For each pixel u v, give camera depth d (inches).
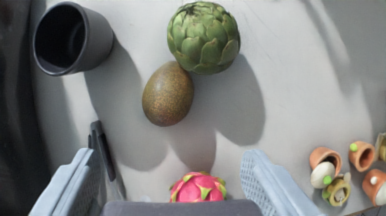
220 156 15.08
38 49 9.51
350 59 12.95
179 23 9.67
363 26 12.19
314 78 13.48
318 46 12.92
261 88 13.84
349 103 13.75
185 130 14.71
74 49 12.52
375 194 12.75
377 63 12.80
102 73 13.95
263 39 13.05
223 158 15.11
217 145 14.89
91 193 4.45
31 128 13.51
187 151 15.07
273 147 14.79
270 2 12.39
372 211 26.14
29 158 12.98
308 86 13.64
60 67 10.86
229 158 15.09
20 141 12.12
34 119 13.93
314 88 13.65
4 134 10.46
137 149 15.19
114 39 13.14
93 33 9.48
